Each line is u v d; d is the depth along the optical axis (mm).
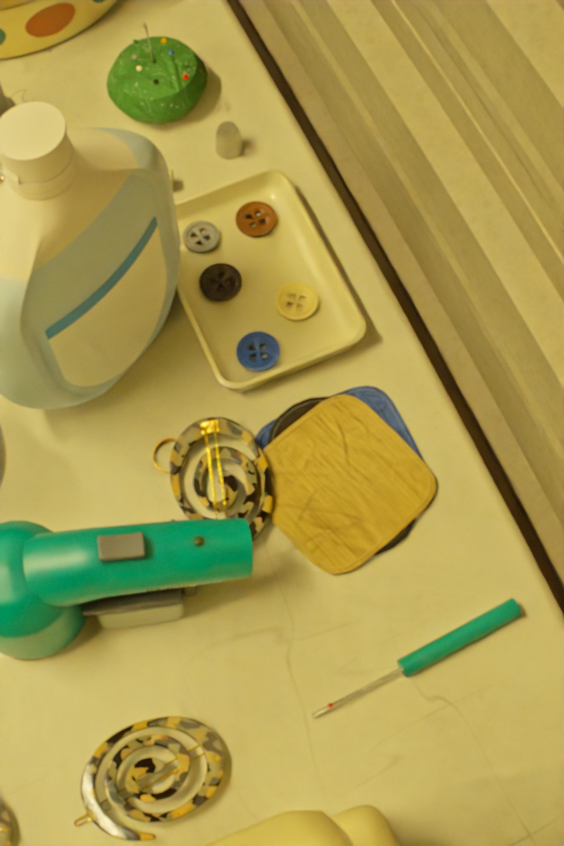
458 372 743
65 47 794
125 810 589
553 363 579
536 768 605
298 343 698
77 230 553
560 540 696
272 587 646
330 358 697
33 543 586
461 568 648
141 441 680
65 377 636
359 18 659
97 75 783
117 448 679
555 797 599
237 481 670
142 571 581
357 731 616
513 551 651
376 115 678
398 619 638
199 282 710
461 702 620
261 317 705
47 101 775
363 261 722
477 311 645
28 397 631
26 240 541
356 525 654
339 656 631
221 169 750
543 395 605
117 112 770
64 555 579
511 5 470
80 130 573
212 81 778
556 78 457
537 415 620
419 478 664
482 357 674
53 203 536
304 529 654
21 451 680
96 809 591
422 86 632
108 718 621
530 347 596
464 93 543
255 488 658
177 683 627
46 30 775
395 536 653
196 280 716
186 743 615
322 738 615
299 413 682
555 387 585
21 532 593
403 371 693
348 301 693
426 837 593
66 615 598
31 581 578
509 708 618
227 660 632
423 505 658
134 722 620
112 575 579
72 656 634
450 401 688
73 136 565
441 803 600
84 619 628
